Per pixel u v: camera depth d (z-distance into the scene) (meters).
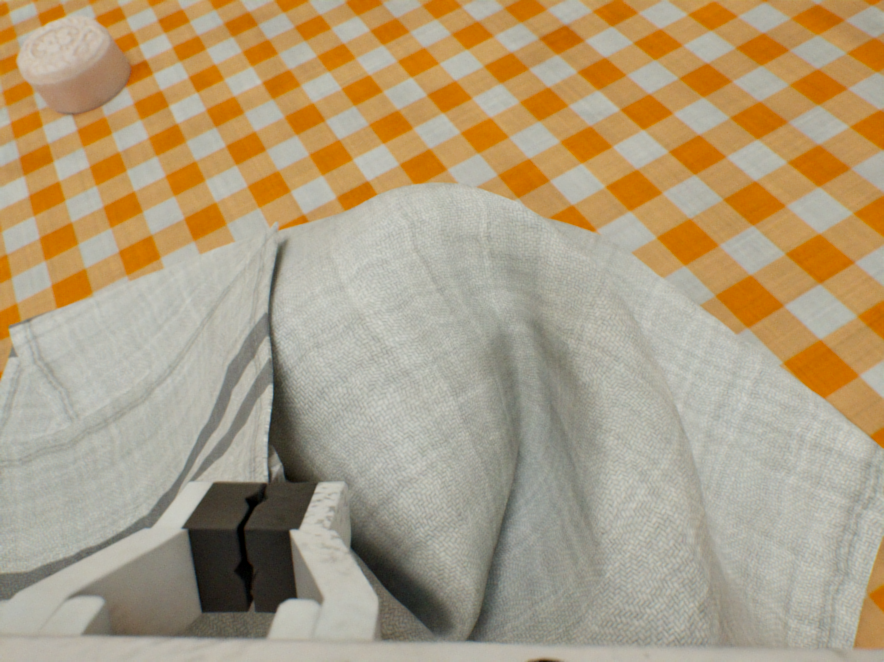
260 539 0.101
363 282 0.157
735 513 0.179
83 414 0.229
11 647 0.066
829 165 0.237
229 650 0.066
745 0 0.291
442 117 0.282
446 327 0.158
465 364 0.158
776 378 0.188
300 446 0.155
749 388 0.189
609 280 0.157
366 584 0.085
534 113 0.275
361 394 0.147
